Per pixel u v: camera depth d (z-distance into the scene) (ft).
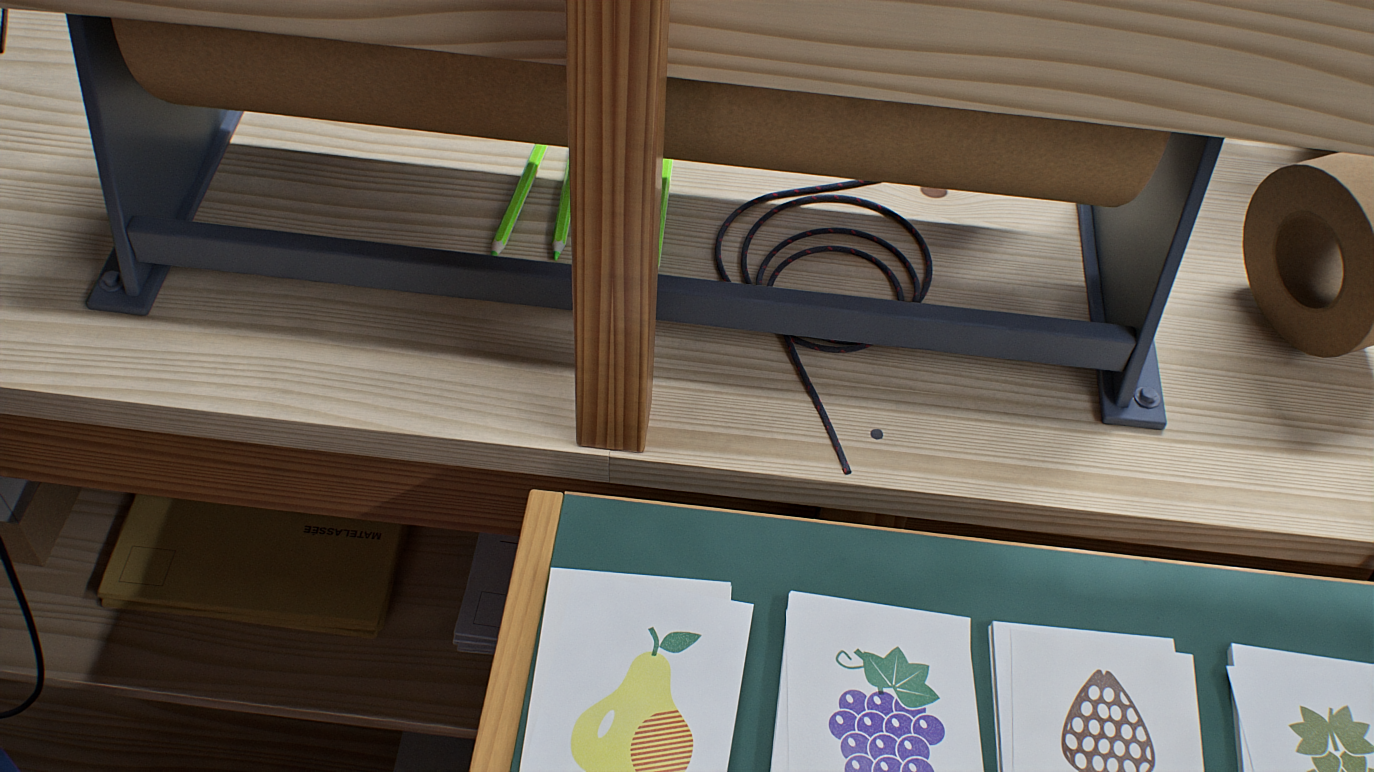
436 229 3.195
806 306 2.846
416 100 2.602
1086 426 2.939
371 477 3.135
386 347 2.961
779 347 3.029
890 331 2.878
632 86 2.091
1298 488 2.868
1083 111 2.225
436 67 2.524
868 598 2.638
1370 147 2.220
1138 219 2.925
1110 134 2.495
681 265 3.170
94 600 4.214
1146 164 2.541
